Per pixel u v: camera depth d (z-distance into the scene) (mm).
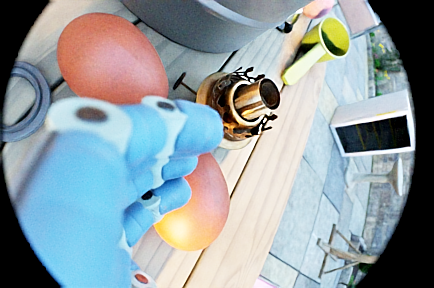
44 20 116
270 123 242
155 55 113
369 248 2184
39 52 114
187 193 80
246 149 213
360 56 3657
